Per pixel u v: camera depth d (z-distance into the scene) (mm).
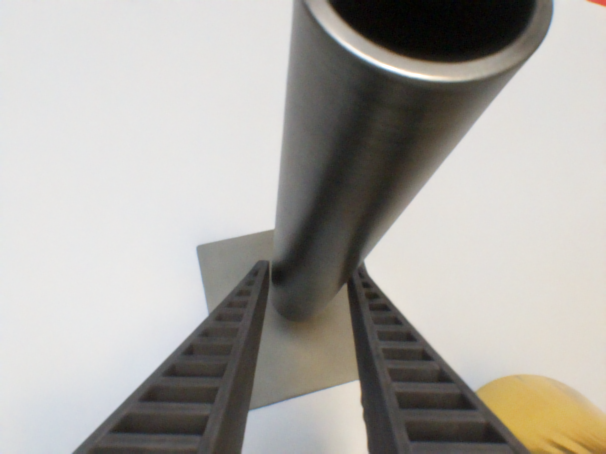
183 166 252
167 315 223
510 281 245
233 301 125
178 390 86
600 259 254
